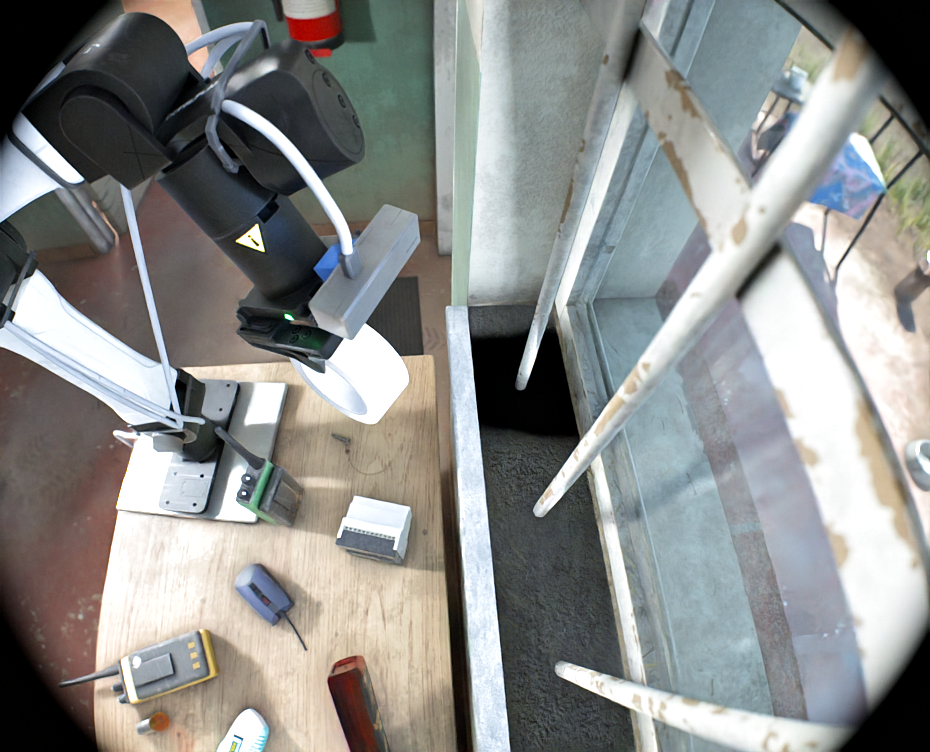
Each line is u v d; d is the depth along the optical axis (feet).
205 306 5.605
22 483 4.382
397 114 4.788
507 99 1.011
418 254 6.148
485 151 1.130
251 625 1.742
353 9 3.805
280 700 1.617
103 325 5.417
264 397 2.192
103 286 5.719
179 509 1.881
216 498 1.946
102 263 5.917
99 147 0.652
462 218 1.651
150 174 0.715
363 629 1.762
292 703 1.616
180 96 0.810
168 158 0.696
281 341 1.059
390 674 1.687
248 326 1.125
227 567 1.844
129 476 1.967
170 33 0.692
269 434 2.101
